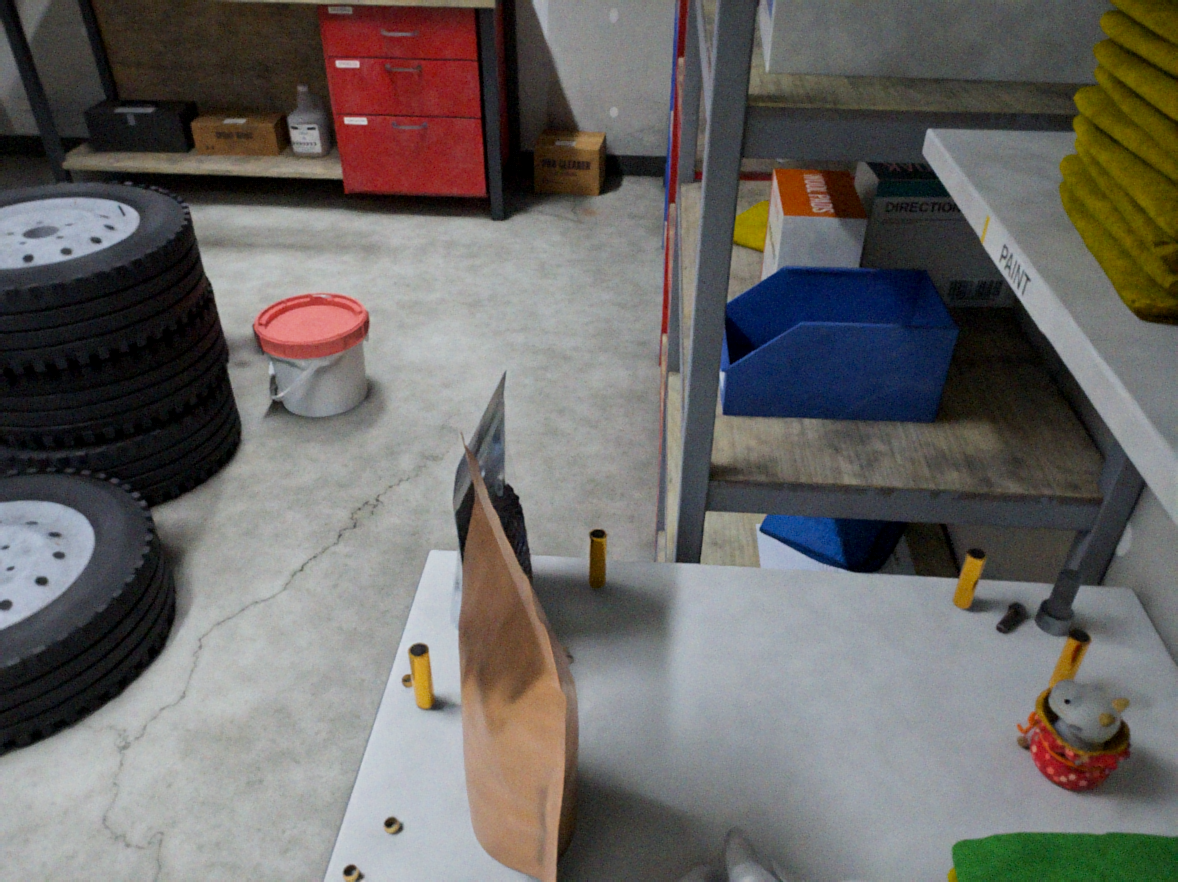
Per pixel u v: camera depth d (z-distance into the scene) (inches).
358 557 89.13
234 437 102.76
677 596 36.40
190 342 91.62
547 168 166.77
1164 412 14.96
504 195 168.28
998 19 30.75
